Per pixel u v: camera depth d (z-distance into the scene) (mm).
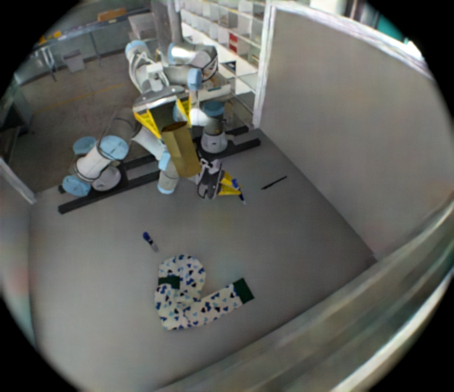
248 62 1302
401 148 523
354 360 84
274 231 795
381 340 88
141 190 912
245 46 1355
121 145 562
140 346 570
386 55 458
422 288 101
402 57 401
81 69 3937
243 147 1036
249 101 1559
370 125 585
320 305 528
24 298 602
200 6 1621
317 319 97
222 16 1367
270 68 896
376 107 546
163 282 681
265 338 513
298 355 87
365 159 644
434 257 118
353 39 519
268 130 1098
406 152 513
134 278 690
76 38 3759
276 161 1016
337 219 824
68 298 641
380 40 430
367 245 753
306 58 700
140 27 3078
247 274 700
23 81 3754
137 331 594
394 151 545
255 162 1012
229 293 662
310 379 81
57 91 3443
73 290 658
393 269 109
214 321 616
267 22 752
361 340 89
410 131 483
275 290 669
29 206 845
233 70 1538
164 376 526
